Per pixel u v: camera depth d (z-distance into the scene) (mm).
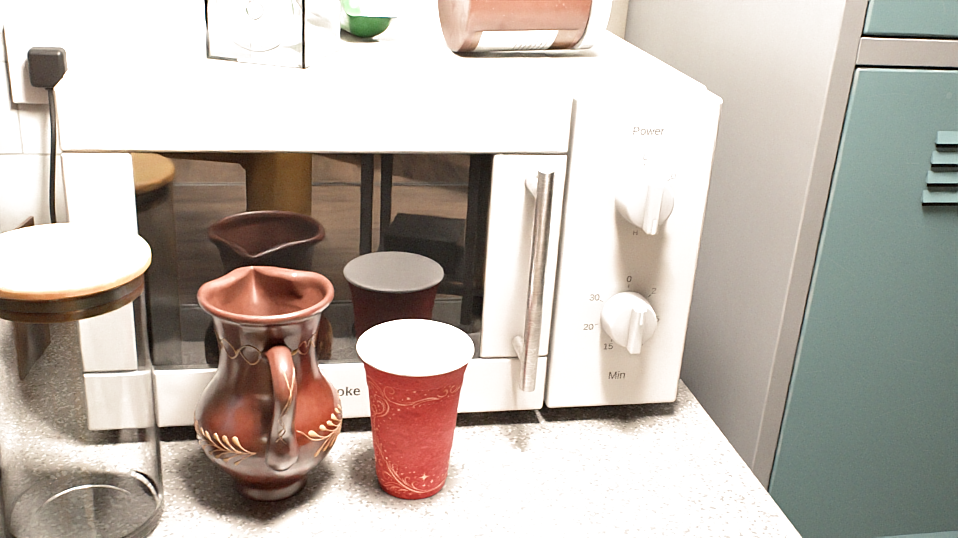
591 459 759
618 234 747
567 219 735
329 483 711
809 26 759
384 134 683
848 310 819
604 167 723
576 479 734
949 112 764
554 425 802
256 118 662
